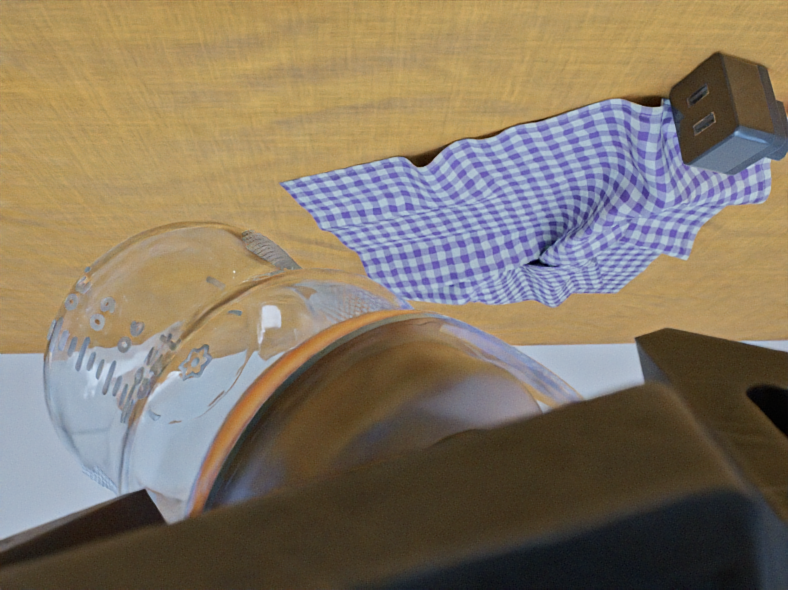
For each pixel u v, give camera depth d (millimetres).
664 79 335
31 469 748
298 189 432
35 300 617
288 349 94
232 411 88
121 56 308
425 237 502
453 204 433
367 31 298
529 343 810
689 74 329
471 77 331
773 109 313
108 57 308
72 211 452
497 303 602
